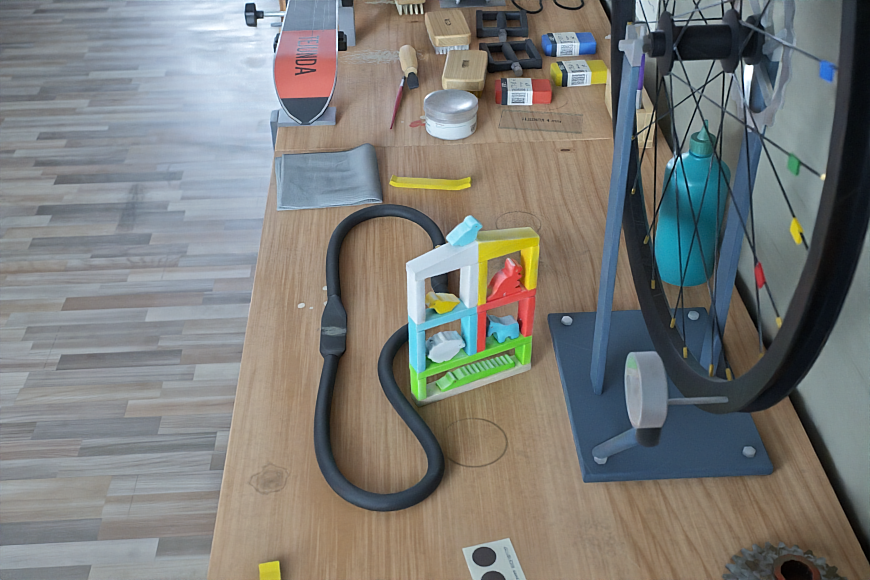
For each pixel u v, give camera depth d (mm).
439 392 1100
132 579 2009
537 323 1209
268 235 1367
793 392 1132
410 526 966
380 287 1270
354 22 1848
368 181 1450
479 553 938
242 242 2951
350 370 1146
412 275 991
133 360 2537
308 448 1050
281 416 1088
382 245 1344
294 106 1422
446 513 978
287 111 1420
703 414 1065
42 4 4449
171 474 2230
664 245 1244
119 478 2223
